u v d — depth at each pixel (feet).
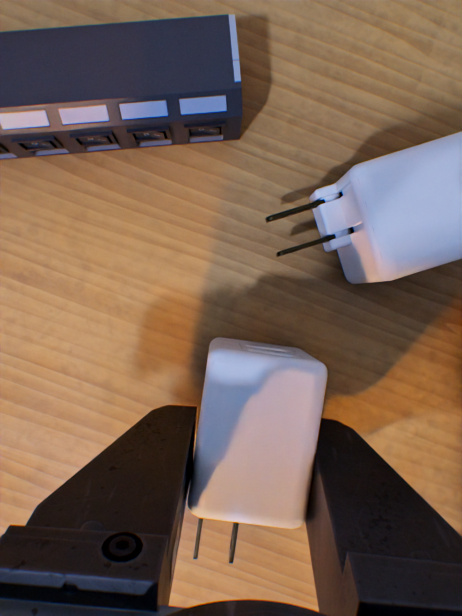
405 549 0.406
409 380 0.679
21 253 0.656
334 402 0.677
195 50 0.546
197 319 0.667
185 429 0.546
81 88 0.543
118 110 0.554
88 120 0.560
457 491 0.687
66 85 0.543
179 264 0.663
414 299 0.676
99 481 0.453
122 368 0.665
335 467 0.504
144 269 0.662
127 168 0.657
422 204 0.509
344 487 0.475
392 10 0.662
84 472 0.463
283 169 0.664
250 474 0.512
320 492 0.481
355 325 0.674
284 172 0.664
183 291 0.665
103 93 0.544
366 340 0.675
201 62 0.547
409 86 0.666
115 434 0.668
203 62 0.547
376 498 0.464
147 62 0.545
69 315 0.660
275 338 0.671
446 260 0.519
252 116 0.660
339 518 0.433
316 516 0.489
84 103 0.546
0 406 0.661
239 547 0.679
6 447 0.663
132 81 0.545
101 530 0.373
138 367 0.666
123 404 0.667
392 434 0.681
